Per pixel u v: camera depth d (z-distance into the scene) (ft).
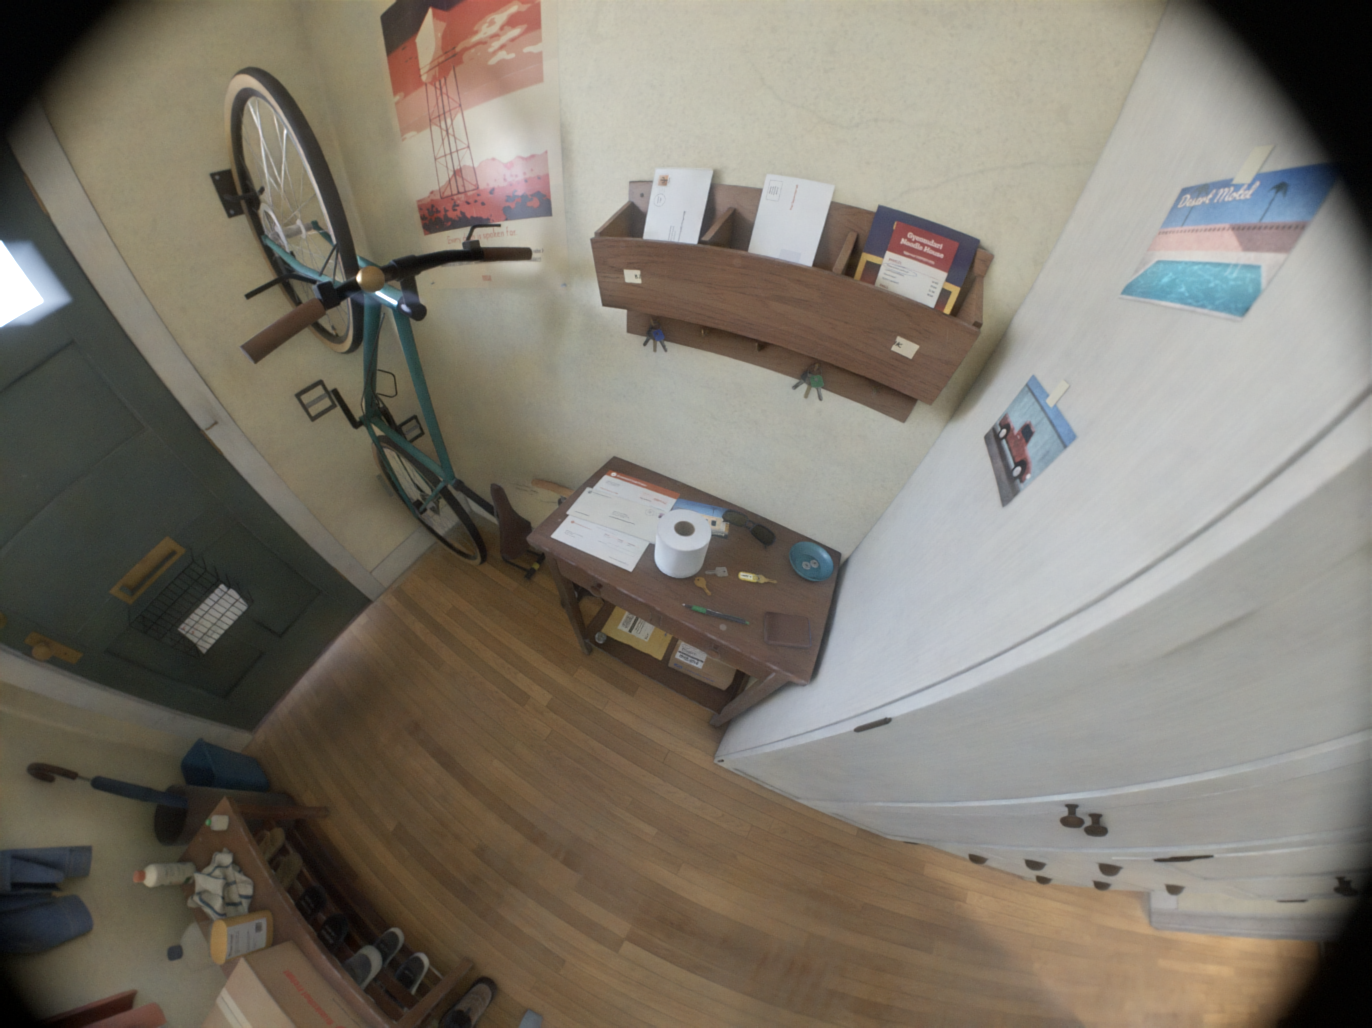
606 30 0.727
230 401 1.982
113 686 1.339
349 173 1.747
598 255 1.461
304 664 3.775
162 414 1.440
